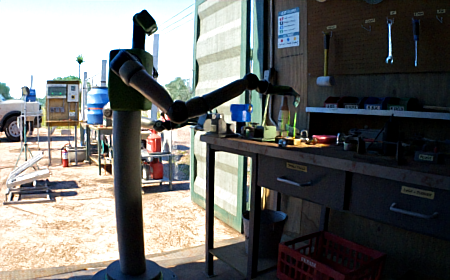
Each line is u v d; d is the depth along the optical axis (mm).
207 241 1953
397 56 1488
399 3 1441
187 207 3441
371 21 1602
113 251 2232
